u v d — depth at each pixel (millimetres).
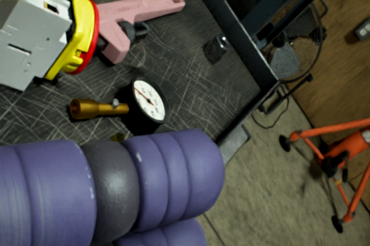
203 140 91
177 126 616
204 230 1966
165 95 572
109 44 556
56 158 72
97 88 542
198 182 87
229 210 2154
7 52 421
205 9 842
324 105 3202
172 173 83
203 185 88
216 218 2060
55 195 70
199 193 87
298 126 3133
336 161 2784
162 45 684
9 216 65
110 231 78
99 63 565
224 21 846
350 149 2787
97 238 79
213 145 92
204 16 826
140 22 630
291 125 3063
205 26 810
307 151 3046
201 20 810
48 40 423
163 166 83
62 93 499
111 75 570
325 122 3230
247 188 2346
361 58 3019
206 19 826
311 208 2717
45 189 69
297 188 2713
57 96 492
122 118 544
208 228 1990
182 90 665
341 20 3013
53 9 418
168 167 84
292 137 2803
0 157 69
